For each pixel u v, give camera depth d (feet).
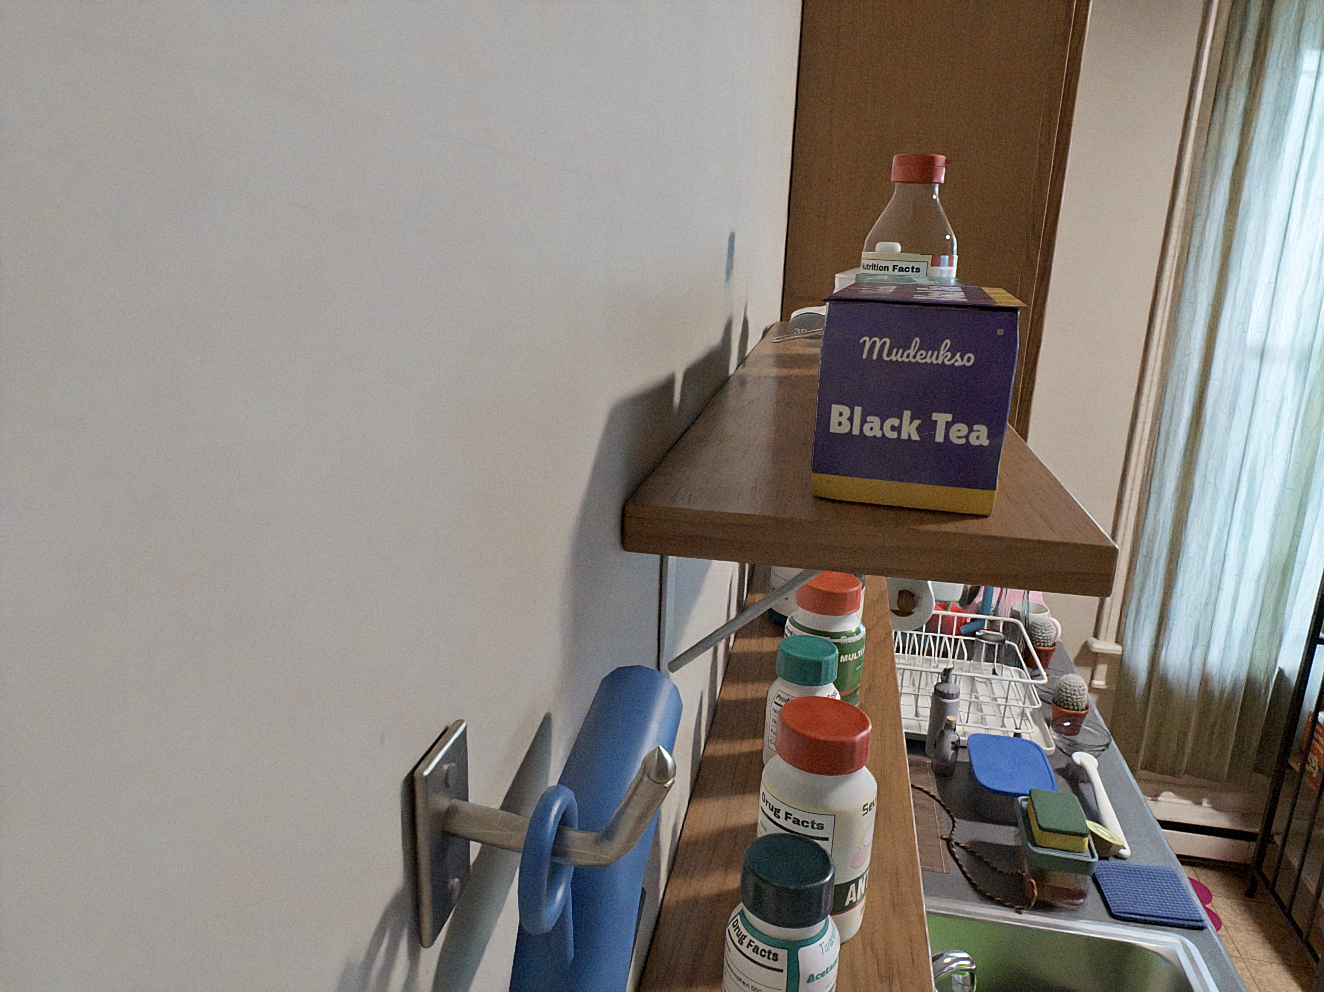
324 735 0.472
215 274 0.360
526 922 0.573
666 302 1.303
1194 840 9.034
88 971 0.325
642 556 1.288
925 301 1.064
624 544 1.129
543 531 0.816
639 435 1.196
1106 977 4.009
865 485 1.136
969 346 1.063
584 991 0.658
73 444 0.299
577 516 0.926
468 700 0.669
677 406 1.474
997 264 3.701
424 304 0.543
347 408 0.467
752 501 1.143
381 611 0.522
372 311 0.483
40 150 0.277
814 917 1.363
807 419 1.672
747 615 1.465
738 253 2.145
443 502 0.595
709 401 1.857
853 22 3.571
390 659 0.539
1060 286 8.209
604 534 1.049
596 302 0.928
